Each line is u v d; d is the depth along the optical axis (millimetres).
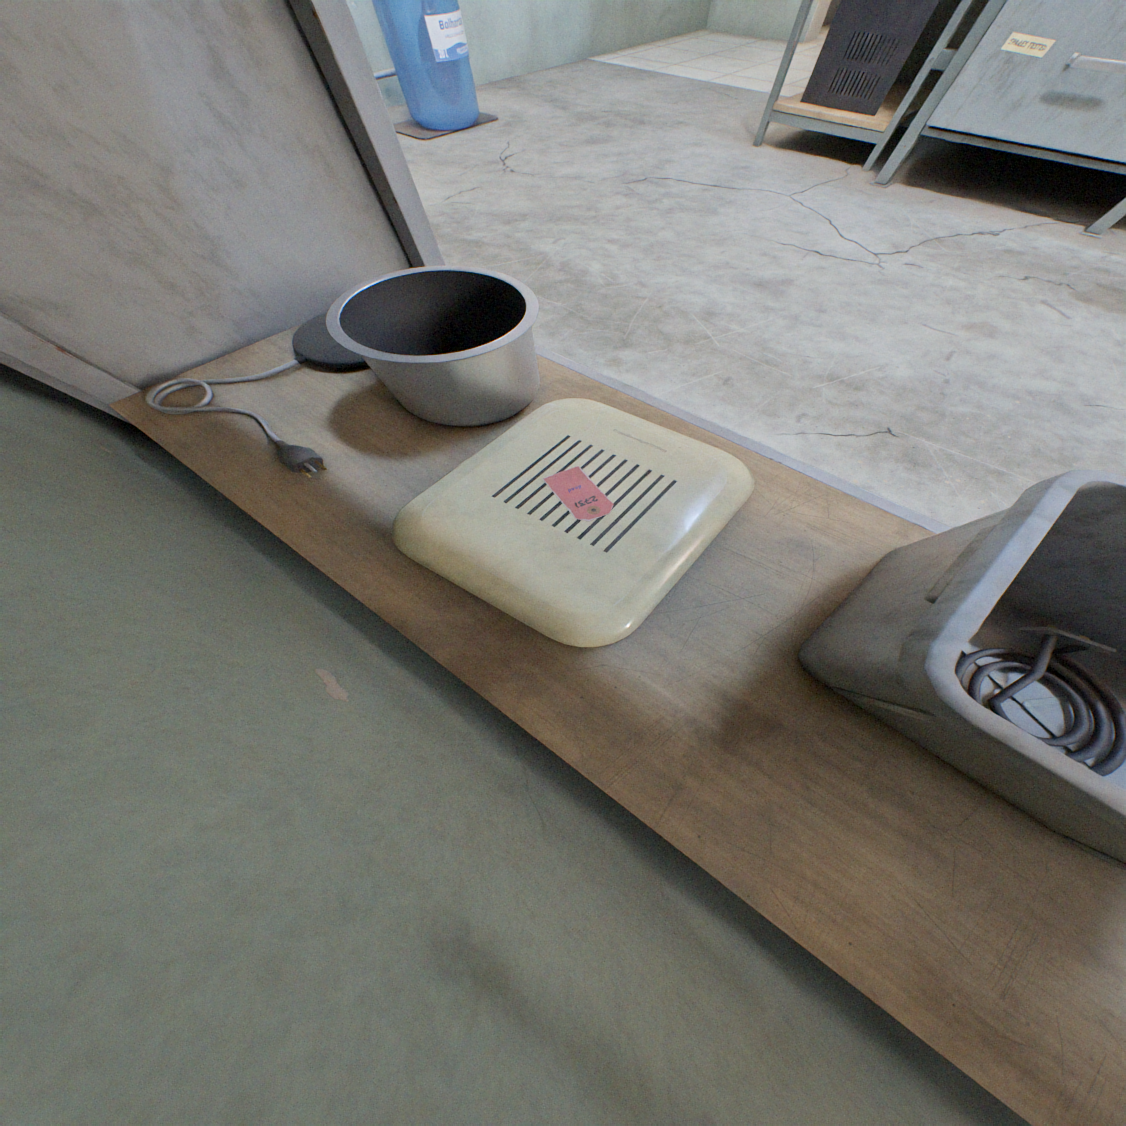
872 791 229
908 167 1064
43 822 83
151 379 421
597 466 301
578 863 196
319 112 359
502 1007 106
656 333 701
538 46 1442
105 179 307
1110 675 258
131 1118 58
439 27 970
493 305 346
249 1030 73
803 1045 172
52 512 197
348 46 319
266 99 332
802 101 1030
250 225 384
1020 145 838
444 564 262
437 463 349
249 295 425
